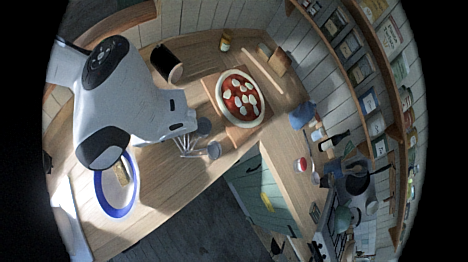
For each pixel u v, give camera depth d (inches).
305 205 21.06
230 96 20.39
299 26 25.60
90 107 2.38
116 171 8.54
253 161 26.64
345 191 28.01
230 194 50.17
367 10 7.65
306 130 28.96
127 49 3.25
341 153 27.44
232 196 50.23
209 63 21.99
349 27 15.00
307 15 17.70
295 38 28.12
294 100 30.67
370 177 19.12
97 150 3.16
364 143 19.58
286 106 27.92
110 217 6.40
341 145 26.93
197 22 18.94
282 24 29.14
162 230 33.77
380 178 15.77
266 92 26.16
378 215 15.40
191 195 13.88
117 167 8.60
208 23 20.69
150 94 5.49
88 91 2.02
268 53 28.66
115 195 8.52
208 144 17.06
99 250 4.61
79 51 2.08
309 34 24.46
